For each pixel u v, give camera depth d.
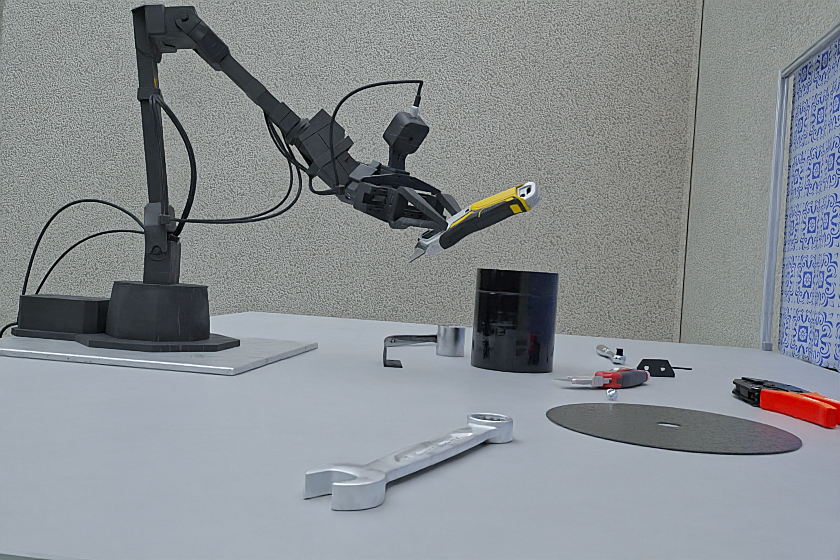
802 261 1.673
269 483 0.488
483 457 0.592
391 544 0.394
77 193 3.685
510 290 1.109
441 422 0.716
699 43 3.314
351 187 1.082
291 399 0.785
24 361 0.923
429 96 3.465
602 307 3.376
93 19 3.666
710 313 2.826
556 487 0.521
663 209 3.339
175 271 1.117
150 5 1.053
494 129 3.429
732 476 0.582
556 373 1.132
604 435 0.693
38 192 3.710
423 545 0.396
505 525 0.436
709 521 0.467
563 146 3.391
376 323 1.877
